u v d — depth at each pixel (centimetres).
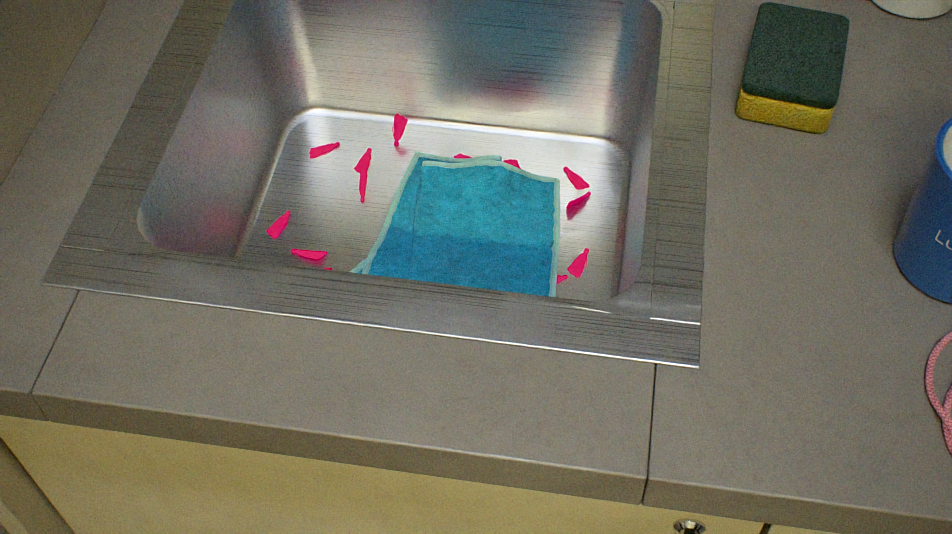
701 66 78.3
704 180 71.5
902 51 79.4
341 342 64.2
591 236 89.2
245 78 87.2
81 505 83.4
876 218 69.6
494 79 92.7
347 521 77.6
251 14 87.2
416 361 63.3
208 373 62.9
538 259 87.5
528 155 94.9
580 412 61.1
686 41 80.0
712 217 69.8
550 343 63.7
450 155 95.0
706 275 66.9
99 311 65.7
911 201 64.5
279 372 62.9
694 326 64.4
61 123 75.7
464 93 94.4
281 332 64.6
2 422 73.4
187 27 81.5
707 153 73.0
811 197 70.8
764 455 59.3
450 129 97.0
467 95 94.5
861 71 78.1
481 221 89.1
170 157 74.8
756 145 73.7
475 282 83.9
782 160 72.8
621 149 94.8
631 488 59.8
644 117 85.6
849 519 58.6
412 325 64.6
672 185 71.3
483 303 65.6
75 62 79.5
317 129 97.1
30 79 74.4
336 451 61.9
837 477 58.5
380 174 93.7
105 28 81.8
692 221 69.4
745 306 65.5
